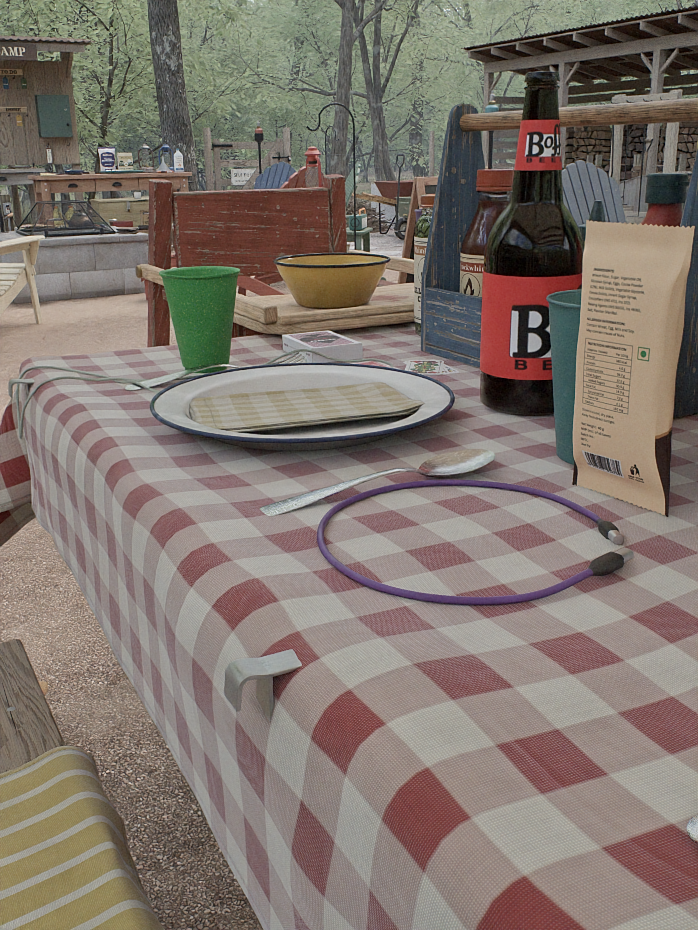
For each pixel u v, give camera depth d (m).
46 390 0.907
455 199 1.024
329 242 1.717
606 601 0.468
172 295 0.943
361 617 0.451
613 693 0.387
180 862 1.325
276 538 0.547
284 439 0.666
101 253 6.679
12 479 1.062
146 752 1.573
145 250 6.822
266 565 0.506
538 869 0.289
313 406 0.791
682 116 0.748
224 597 0.480
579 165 5.580
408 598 0.473
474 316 0.965
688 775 0.336
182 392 0.816
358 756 0.355
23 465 1.062
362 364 0.898
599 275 0.563
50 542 2.441
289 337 1.061
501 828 0.306
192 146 10.954
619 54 10.857
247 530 0.556
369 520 0.574
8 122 10.470
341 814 0.362
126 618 0.672
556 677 0.398
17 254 6.411
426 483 0.630
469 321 0.974
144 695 0.653
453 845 0.304
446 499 0.609
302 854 0.395
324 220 1.699
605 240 0.565
